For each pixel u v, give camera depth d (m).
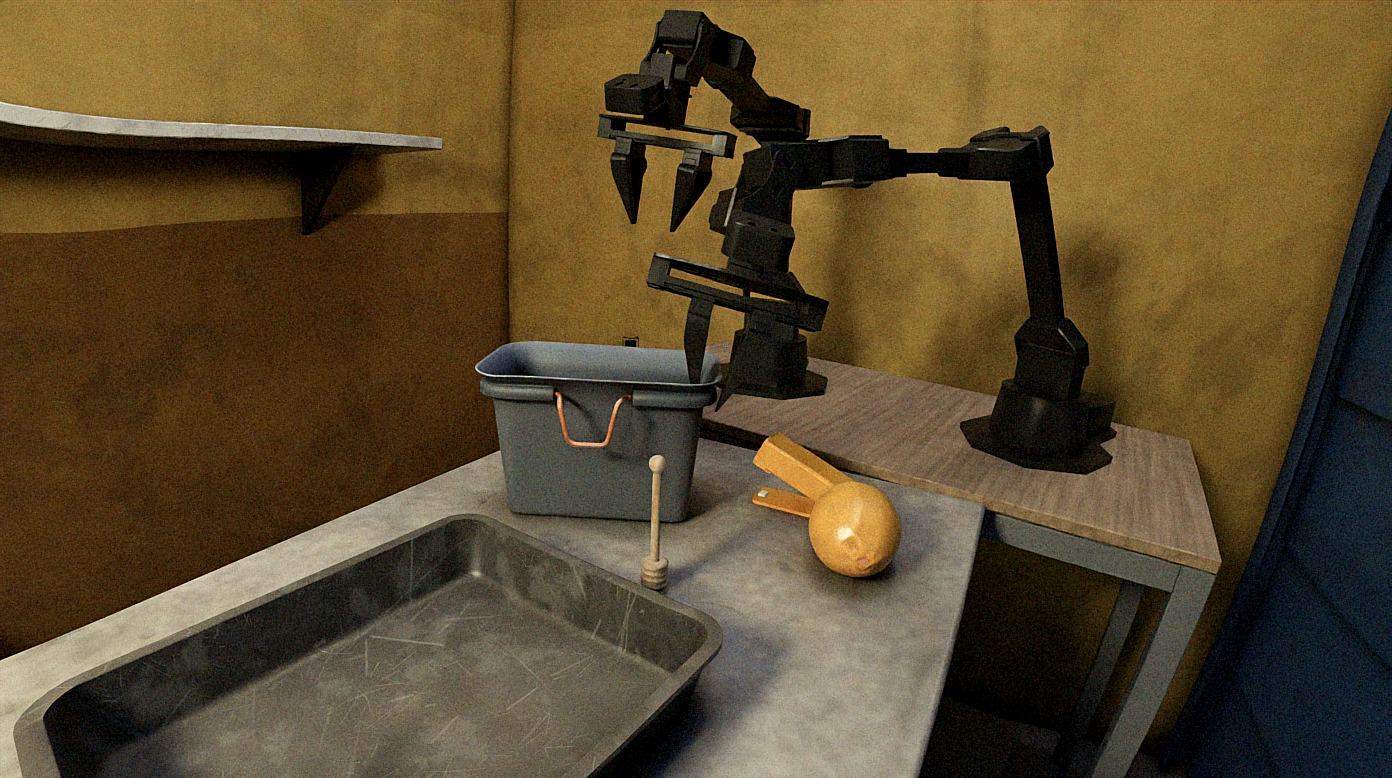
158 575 1.052
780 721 0.349
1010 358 1.249
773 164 0.499
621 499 0.563
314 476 1.375
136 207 0.915
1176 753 1.232
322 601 0.363
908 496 0.660
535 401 0.525
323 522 1.415
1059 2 1.029
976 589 1.397
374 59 1.280
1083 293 1.150
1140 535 0.594
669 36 0.611
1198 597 0.558
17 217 0.770
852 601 0.471
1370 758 0.690
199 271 1.049
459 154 1.575
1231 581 1.116
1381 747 0.678
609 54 1.503
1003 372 1.262
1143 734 0.611
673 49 0.634
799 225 1.392
